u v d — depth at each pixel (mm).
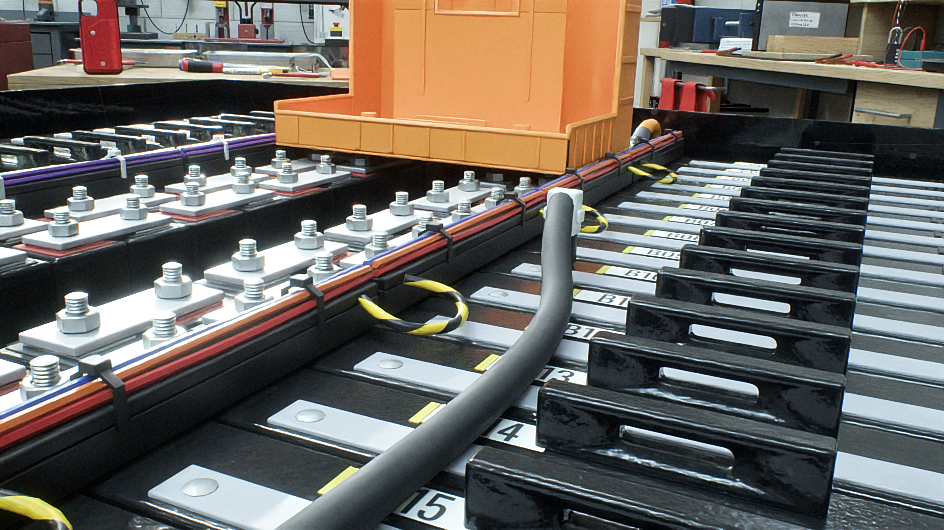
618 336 217
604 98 557
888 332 269
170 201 418
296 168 508
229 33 5097
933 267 349
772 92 3778
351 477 152
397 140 491
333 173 496
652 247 368
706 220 421
